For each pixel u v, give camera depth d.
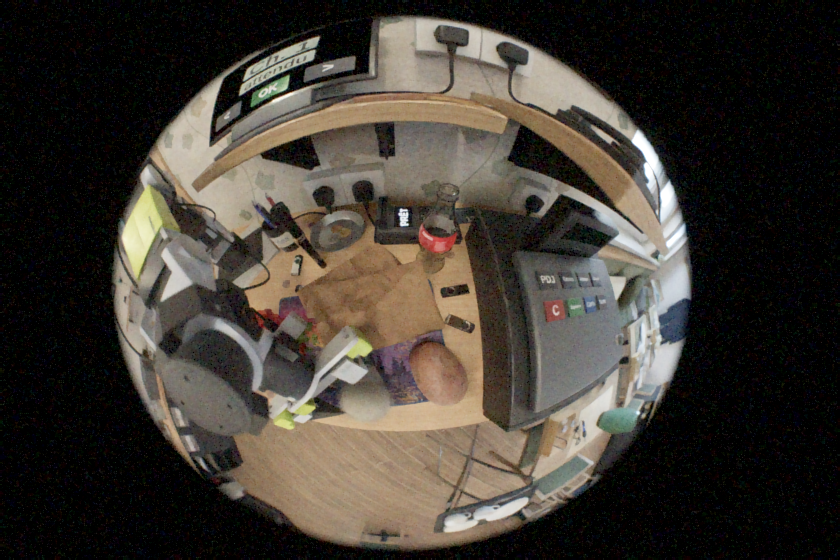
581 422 0.277
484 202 0.380
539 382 0.135
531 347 0.163
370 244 0.341
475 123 0.093
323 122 0.090
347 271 0.309
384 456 0.815
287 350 0.117
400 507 0.464
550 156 0.146
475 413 0.212
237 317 0.096
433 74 0.100
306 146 0.219
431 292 0.281
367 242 0.343
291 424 0.123
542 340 0.155
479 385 0.233
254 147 0.090
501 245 0.230
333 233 0.351
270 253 0.329
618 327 0.143
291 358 0.120
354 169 0.277
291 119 0.081
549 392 0.127
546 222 0.181
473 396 0.226
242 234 0.364
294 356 0.121
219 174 0.098
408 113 0.091
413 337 0.263
